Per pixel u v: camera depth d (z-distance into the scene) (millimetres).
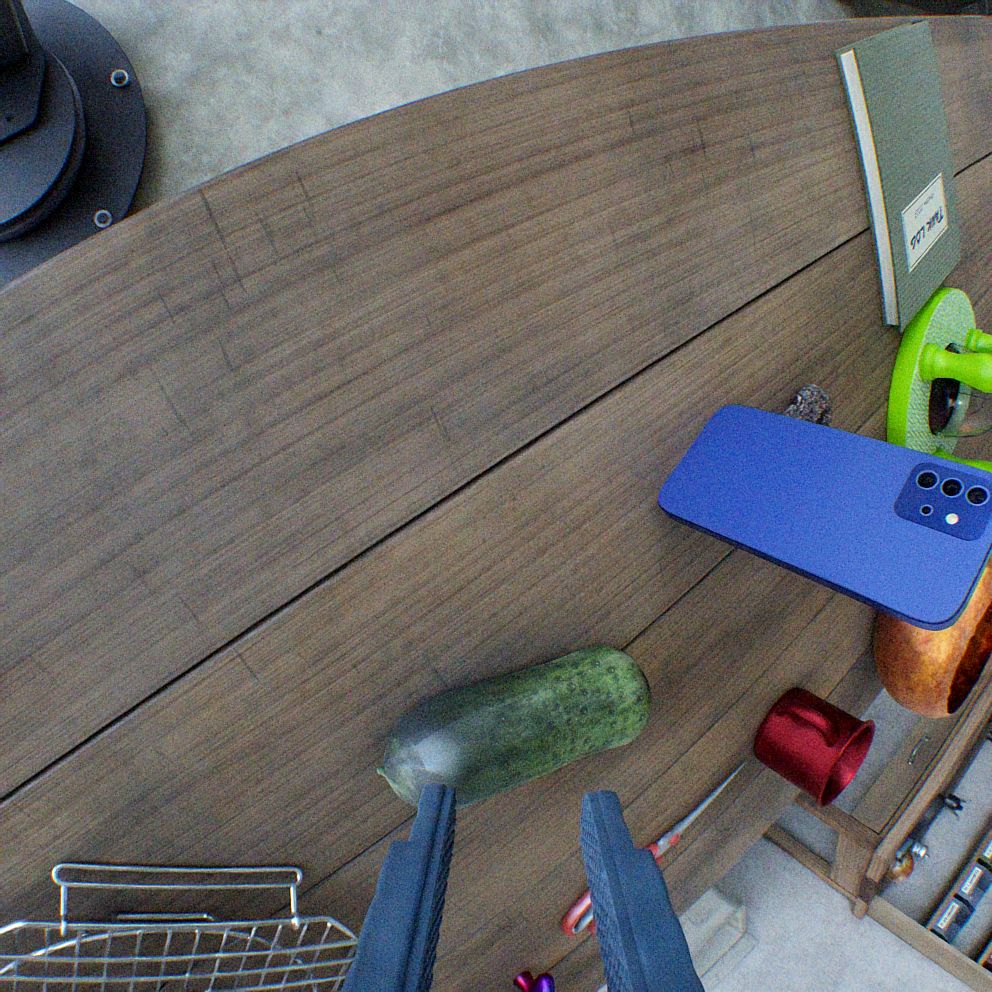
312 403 215
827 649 543
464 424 252
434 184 213
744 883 1864
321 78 888
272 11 803
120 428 181
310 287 202
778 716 494
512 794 345
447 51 980
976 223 501
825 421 363
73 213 727
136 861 225
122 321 171
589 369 279
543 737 266
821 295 367
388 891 145
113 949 229
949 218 425
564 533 301
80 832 207
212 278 183
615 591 336
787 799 632
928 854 1669
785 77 293
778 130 302
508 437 266
